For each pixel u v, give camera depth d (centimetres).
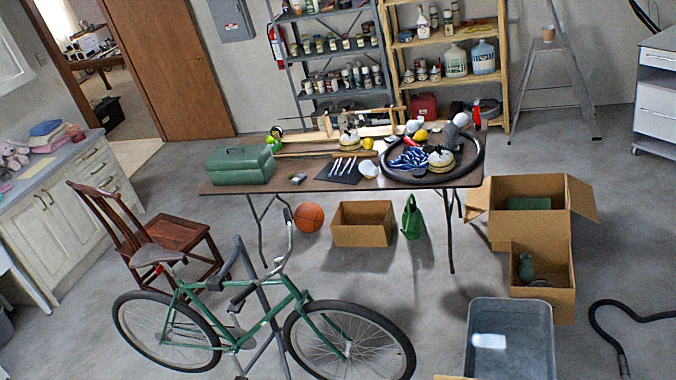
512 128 432.0
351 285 343.2
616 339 265.4
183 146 597.6
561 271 308.6
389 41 434.7
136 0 514.3
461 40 460.5
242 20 495.9
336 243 378.9
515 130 457.4
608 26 421.0
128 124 702.0
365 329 309.3
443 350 284.2
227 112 566.8
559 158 407.3
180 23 515.8
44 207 388.1
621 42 425.3
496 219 317.9
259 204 454.2
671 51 324.3
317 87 486.0
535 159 413.7
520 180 347.5
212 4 494.8
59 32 926.2
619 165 382.6
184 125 592.3
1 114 420.7
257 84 546.9
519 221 312.7
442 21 455.4
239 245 260.9
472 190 356.8
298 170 335.6
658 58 333.2
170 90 568.4
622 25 417.7
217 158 334.2
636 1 405.1
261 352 293.0
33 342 370.4
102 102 703.1
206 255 409.4
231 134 580.8
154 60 550.8
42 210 386.5
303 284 355.0
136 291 265.3
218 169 334.0
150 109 596.3
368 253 366.1
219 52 536.9
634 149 384.2
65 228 405.1
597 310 282.6
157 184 532.4
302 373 293.4
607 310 281.1
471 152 305.4
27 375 343.8
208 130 586.7
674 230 317.5
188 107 575.3
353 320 317.4
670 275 290.5
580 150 409.6
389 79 456.3
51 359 351.3
